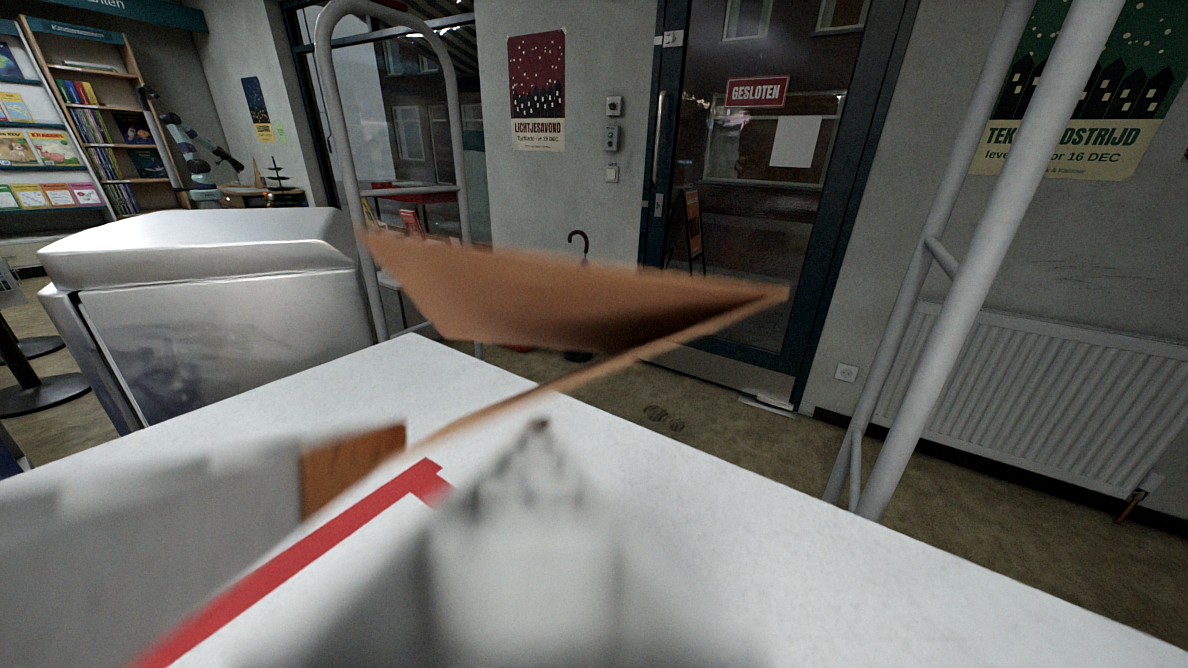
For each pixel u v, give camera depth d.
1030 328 1.419
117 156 4.057
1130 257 1.305
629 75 1.968
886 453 0.522
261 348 1.120
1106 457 1.427
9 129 3.399
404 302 2.404
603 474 0.473
